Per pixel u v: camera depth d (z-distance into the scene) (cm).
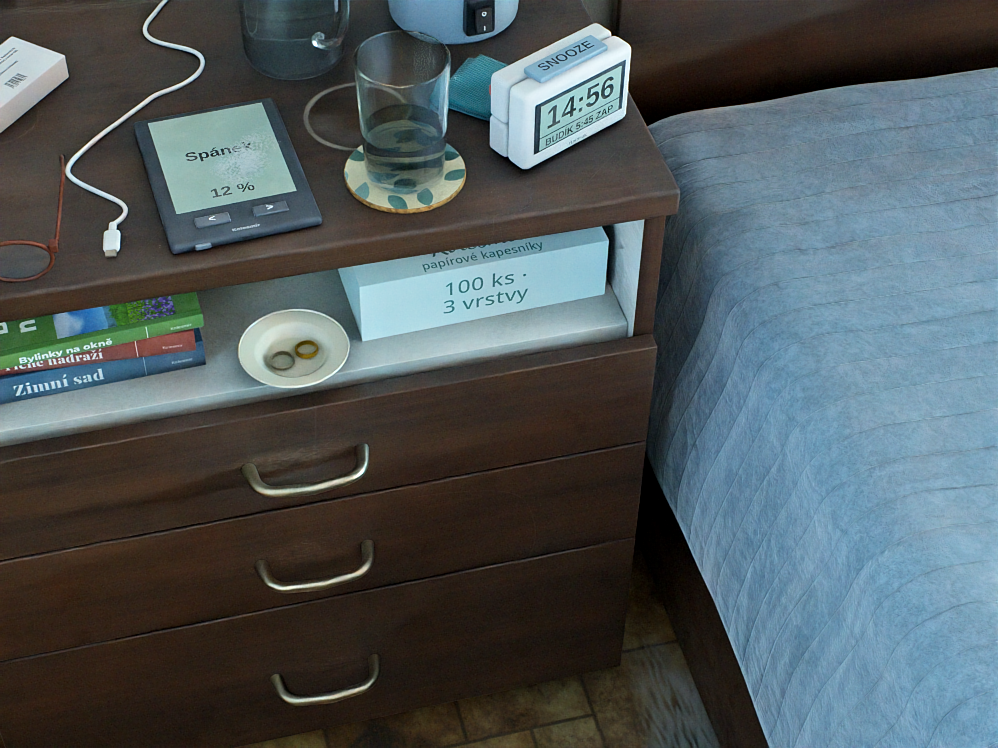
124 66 143.8
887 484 139.2
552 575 165.4
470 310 147.1
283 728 171.7
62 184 128.1
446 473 150.8
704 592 173.4
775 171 167.5
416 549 157.2
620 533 163.5
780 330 152.3
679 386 168.3
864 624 137.0
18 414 139.3
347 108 140.3
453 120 139.4
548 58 132.4
